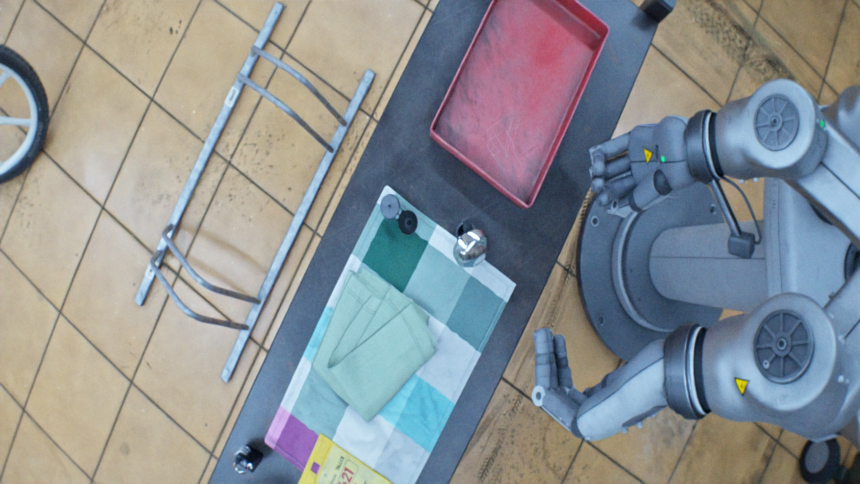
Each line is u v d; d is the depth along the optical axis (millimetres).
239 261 1576
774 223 797
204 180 1585
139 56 1600
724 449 1551
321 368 678
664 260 1333
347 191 700
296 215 1560
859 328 332
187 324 1569
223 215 1581
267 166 1586
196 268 1575
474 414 689
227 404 1560
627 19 708
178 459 1553
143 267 1575
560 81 701
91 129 1592
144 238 1578
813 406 298
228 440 688
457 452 687
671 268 1291
